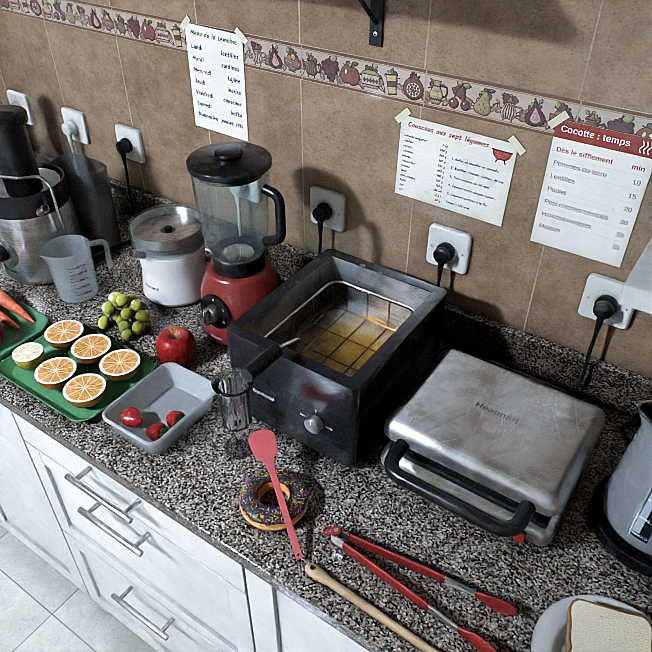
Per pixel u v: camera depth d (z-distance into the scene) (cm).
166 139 152.3
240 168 110.5
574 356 116.4
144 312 131.9
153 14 134.5
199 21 128.5
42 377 119.0
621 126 94.0
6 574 191.4
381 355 100.2
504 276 118.5
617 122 94.0
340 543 94.3
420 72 107.4
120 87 152.1
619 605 86.9
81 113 164.9
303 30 116.1
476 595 88.4
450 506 90.6
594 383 116.8
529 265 114.4
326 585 91.4
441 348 130.6
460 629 84.3
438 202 118.2
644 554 91.5
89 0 143.1
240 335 104.1
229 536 97.5
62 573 179.4
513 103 101.2
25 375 124.7
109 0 139.7
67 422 115.6
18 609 183.1
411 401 102.3
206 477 106.1
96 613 182.1
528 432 97.2
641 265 70.3
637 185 96.8
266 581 94.4
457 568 93.3
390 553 92.5
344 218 132.7
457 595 90.1
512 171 107.0
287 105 126.8
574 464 92.8
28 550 197.5
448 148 111.5
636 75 89.6
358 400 96.5
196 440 112.2
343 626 87.4
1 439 148.6
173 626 146.9
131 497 117.1
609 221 102.0
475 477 93.8
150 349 130.9
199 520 99.7
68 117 168.1
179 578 127.4
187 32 131.5
